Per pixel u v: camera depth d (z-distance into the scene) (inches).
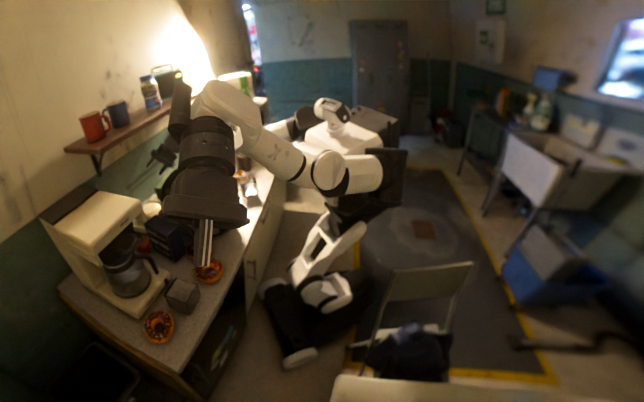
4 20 23.91
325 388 28.10
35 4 27.18
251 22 917.07
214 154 12.40
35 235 30.13
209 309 24.86
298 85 149.53
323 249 31.63
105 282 29.71
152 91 40.16
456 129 71.95
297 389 30.53
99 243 20.41
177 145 38.50
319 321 39.05
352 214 27.93
